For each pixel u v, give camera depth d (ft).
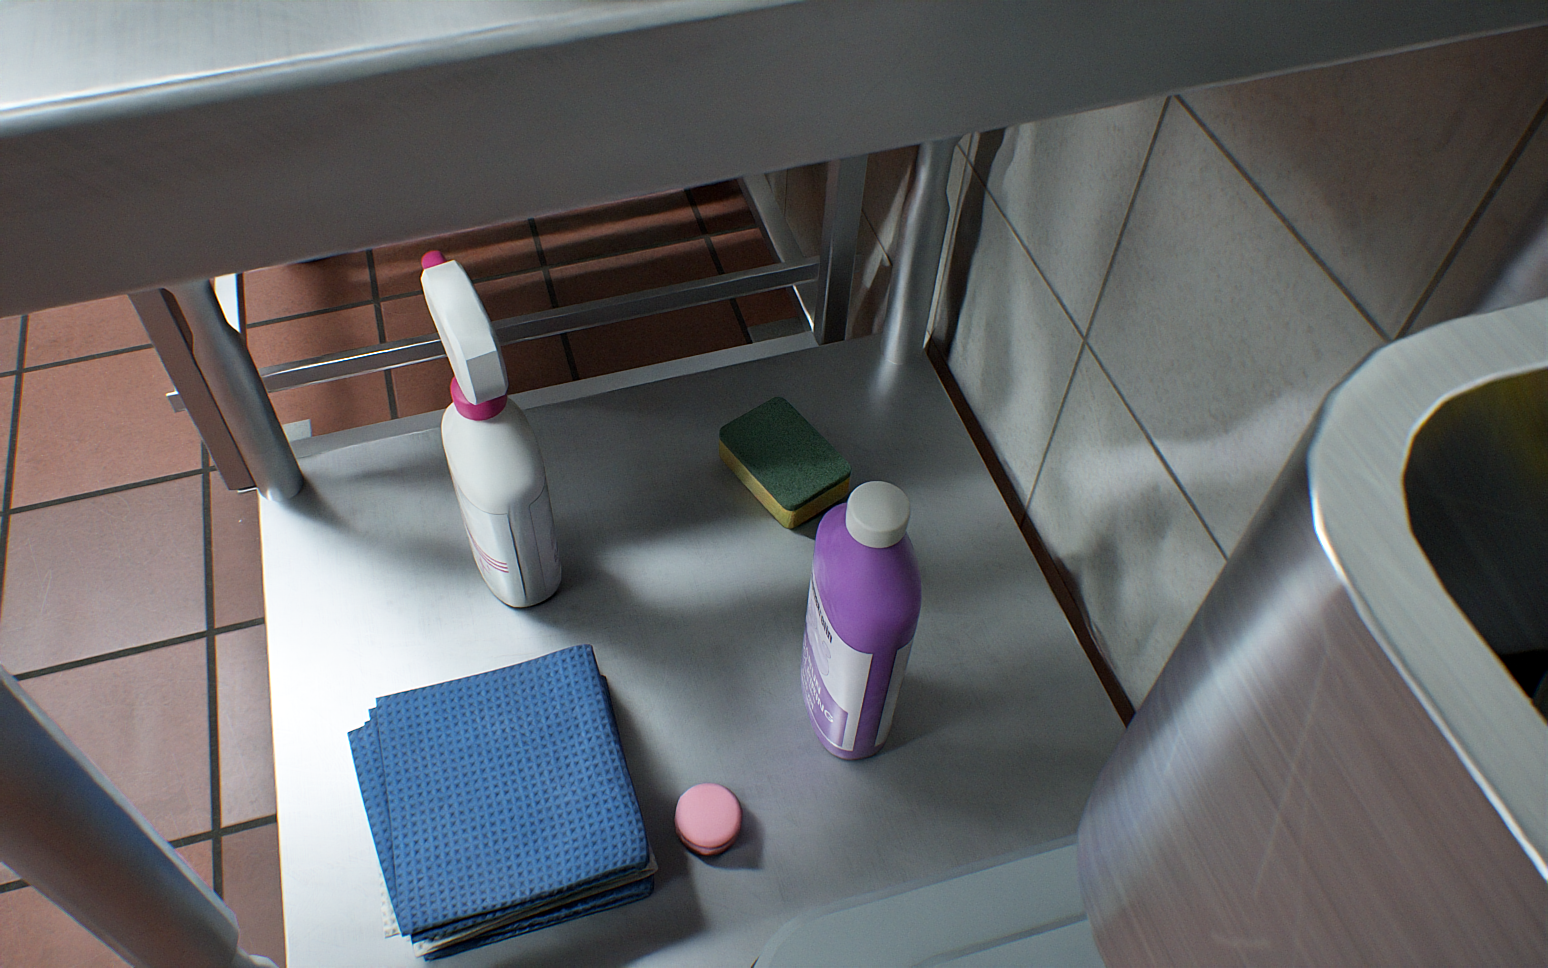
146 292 2.987
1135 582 2.741
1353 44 0.810
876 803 2.658
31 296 0.685
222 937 1.686
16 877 3.338
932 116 0.760
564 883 2.386
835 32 0.694
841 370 3.439
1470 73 1.583
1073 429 2.874
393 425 3.655
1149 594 2.691
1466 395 0.571
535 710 2.620
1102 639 2.962
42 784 1.242
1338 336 1.929
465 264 4.816
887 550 2.241
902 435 3.291
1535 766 0.452
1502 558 0.746
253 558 3.973
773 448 3.136
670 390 3.403
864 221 3.997
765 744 2.747
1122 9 0.736
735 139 0.733
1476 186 1.612
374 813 2.493
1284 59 0.803
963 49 0.727
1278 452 2.140
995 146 2.954
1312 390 2.017
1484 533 0.709
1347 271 1.878
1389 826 0.507
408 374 4.460
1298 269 1.986
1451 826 0.471
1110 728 2.758
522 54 0.651
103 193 0.648
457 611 2.973
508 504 2.638
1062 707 2.792
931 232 3.069
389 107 0.654
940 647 2.892
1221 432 2.294
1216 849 0.650
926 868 2.569
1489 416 0.598
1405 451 0.545
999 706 2.796
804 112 0.731
